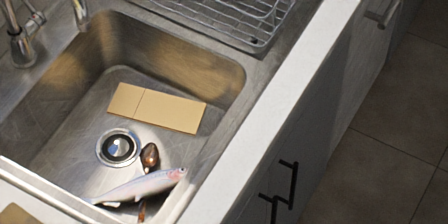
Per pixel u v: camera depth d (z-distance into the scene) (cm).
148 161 169.9
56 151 172.4
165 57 174.1
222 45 164.7
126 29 174.4
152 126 175.1
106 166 169.9
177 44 168.5
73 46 168.6
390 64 273.4
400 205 244.1
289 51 163.4
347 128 259.8
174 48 170.1
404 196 245.8
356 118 261.8
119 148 171.9
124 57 182.1
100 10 171.1
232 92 170.0
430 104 263.9
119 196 163.0
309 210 244.2
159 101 177.9
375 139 257.3
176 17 170.0
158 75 180.3
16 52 159.2
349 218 242.3
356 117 262.0
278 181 183.8
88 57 175.4
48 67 163.4
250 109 155.8
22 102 160.0
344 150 255.4
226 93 171.6
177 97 178.3
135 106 177.4
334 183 249.0
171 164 169.7
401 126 259.6
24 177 149.1
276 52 163.3
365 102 265.1
